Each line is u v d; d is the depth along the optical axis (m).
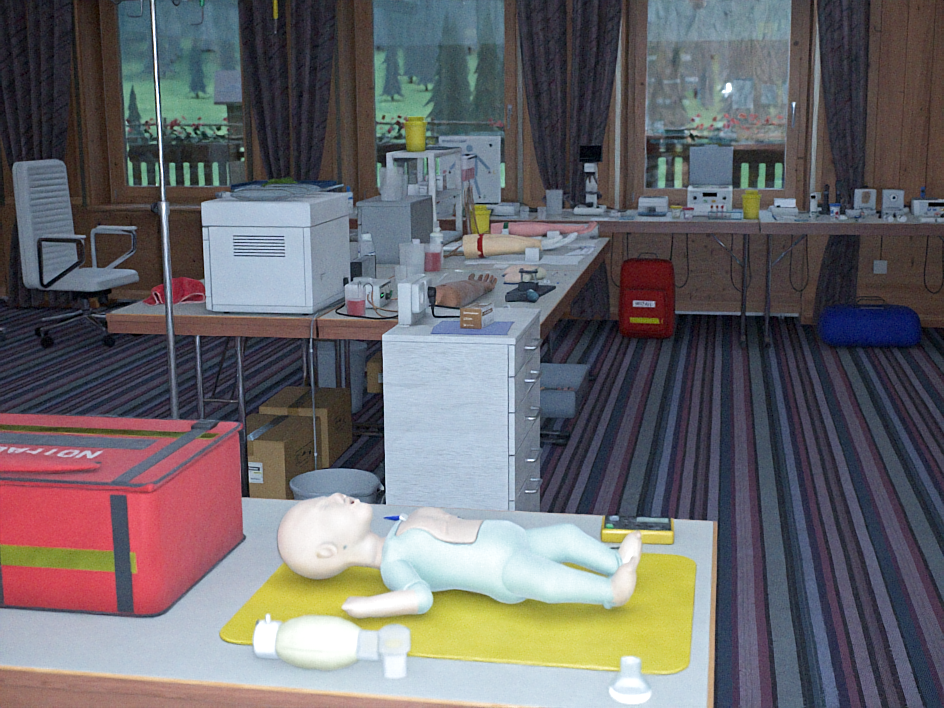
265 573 2.038
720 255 8.464
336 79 8.664
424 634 1.787
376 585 1.967
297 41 8.565
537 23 8.219
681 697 1.608
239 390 4.525
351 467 5.281
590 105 8.268
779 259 7.816
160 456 1.954
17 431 2.114
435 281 5.206
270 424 4.985
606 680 1.656
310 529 1.933
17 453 1.917
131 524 1.834
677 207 7.662
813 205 7.698
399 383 3.739
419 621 1.832
